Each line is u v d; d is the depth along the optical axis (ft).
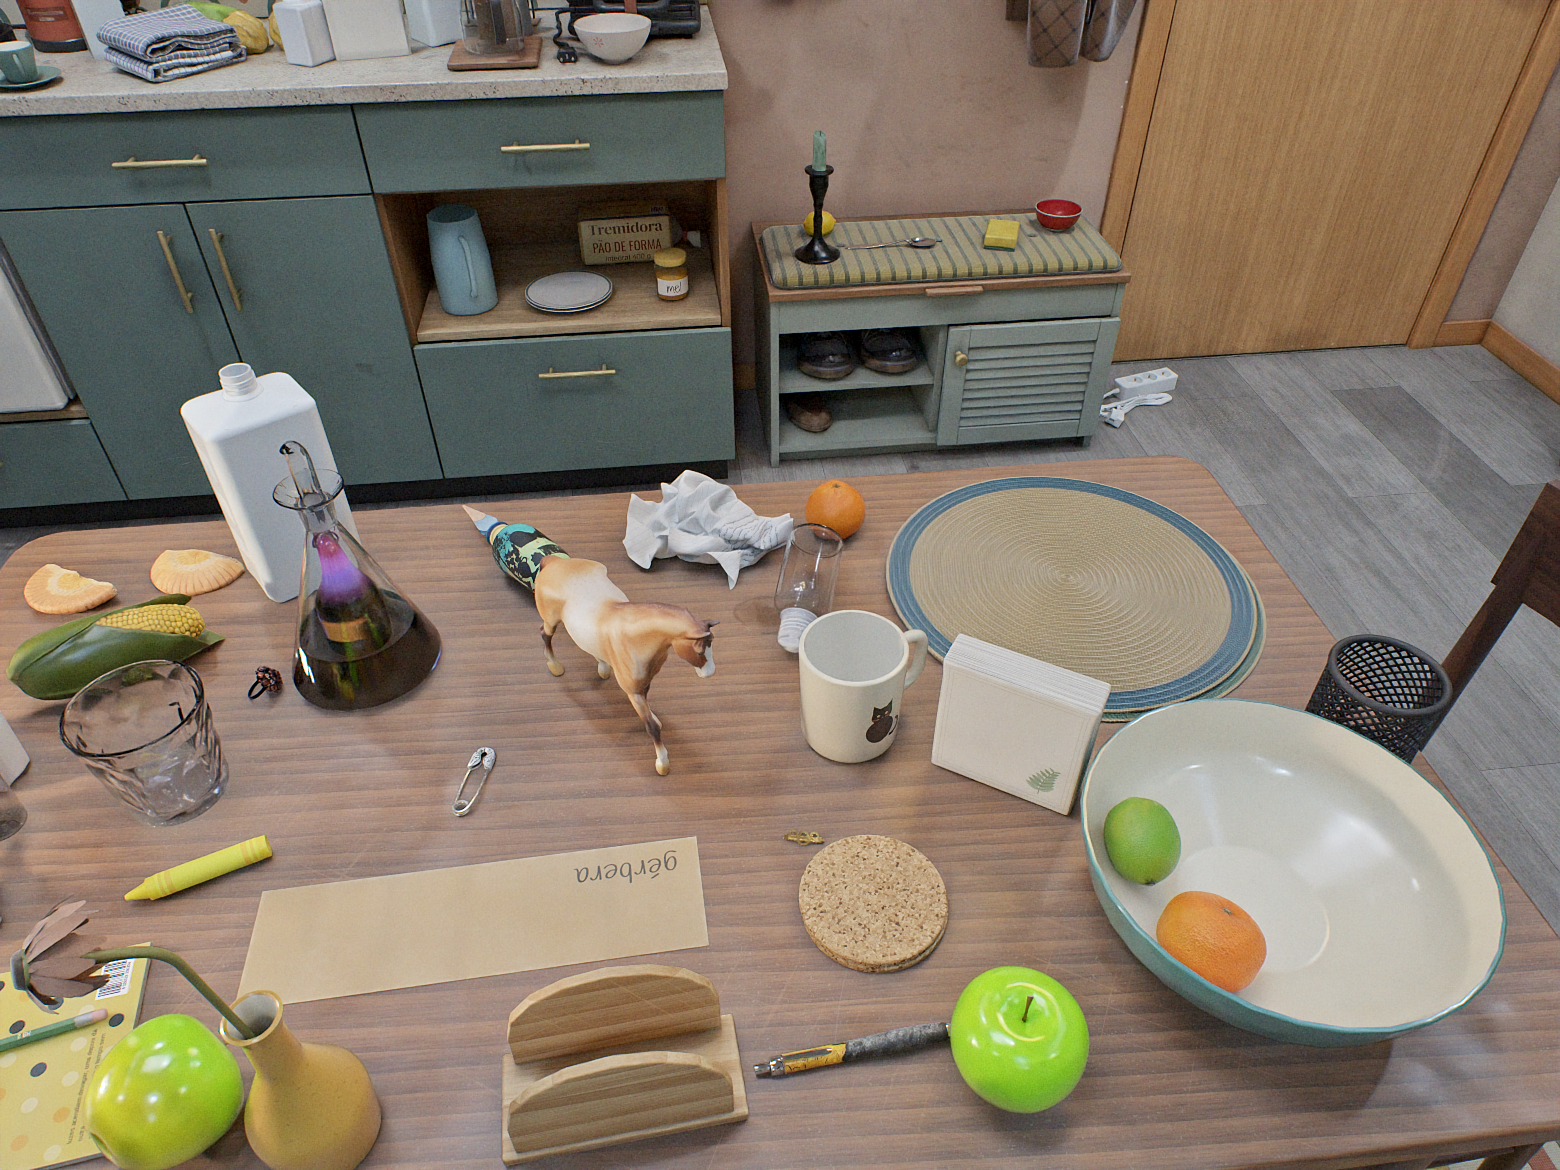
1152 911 2.296
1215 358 9.303
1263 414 8.601
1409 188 8.483
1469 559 7.192
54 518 7.490
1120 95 7.740
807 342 7.822
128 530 3.433
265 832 2.536
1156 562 3.253
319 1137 1.846
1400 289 9.075
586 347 6.888
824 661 2.752
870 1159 1.975
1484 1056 2.118
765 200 7.937
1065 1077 1.902
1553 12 7.684
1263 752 2.530
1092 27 7.028
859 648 2.746
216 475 2.876
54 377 6.637
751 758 2.705
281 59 6.061
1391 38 7.708
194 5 6.269
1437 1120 2.025
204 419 2.829
